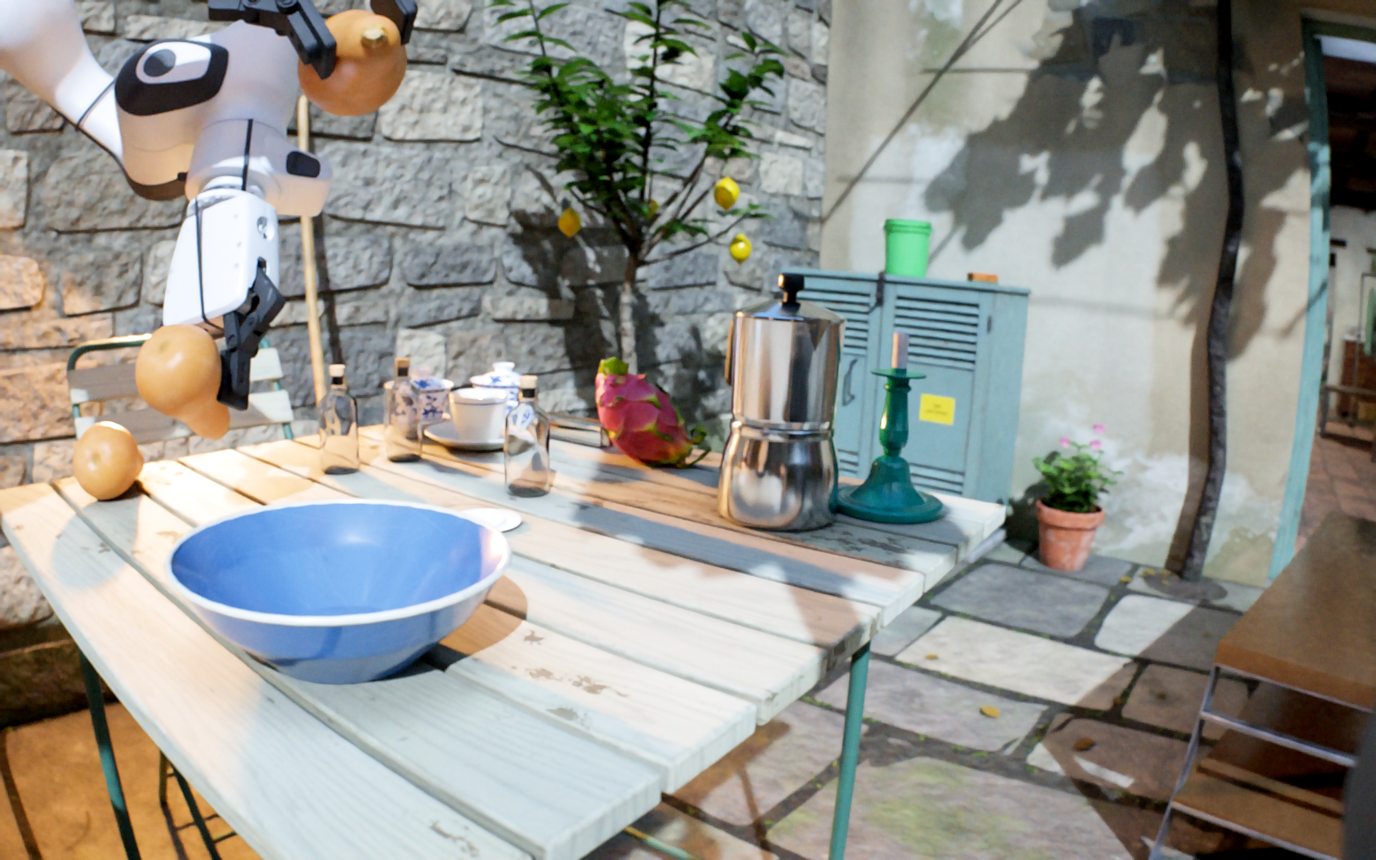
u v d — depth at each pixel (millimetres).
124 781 1216
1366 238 7559
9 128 1130
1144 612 2375
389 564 487
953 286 2778
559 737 363
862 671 814
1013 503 3135
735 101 1890
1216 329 2511
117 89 556
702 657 455
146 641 391
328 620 331
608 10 2369
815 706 1842
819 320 655
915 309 2866
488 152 2138
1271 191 2379
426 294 2068
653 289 2740
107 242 1380
